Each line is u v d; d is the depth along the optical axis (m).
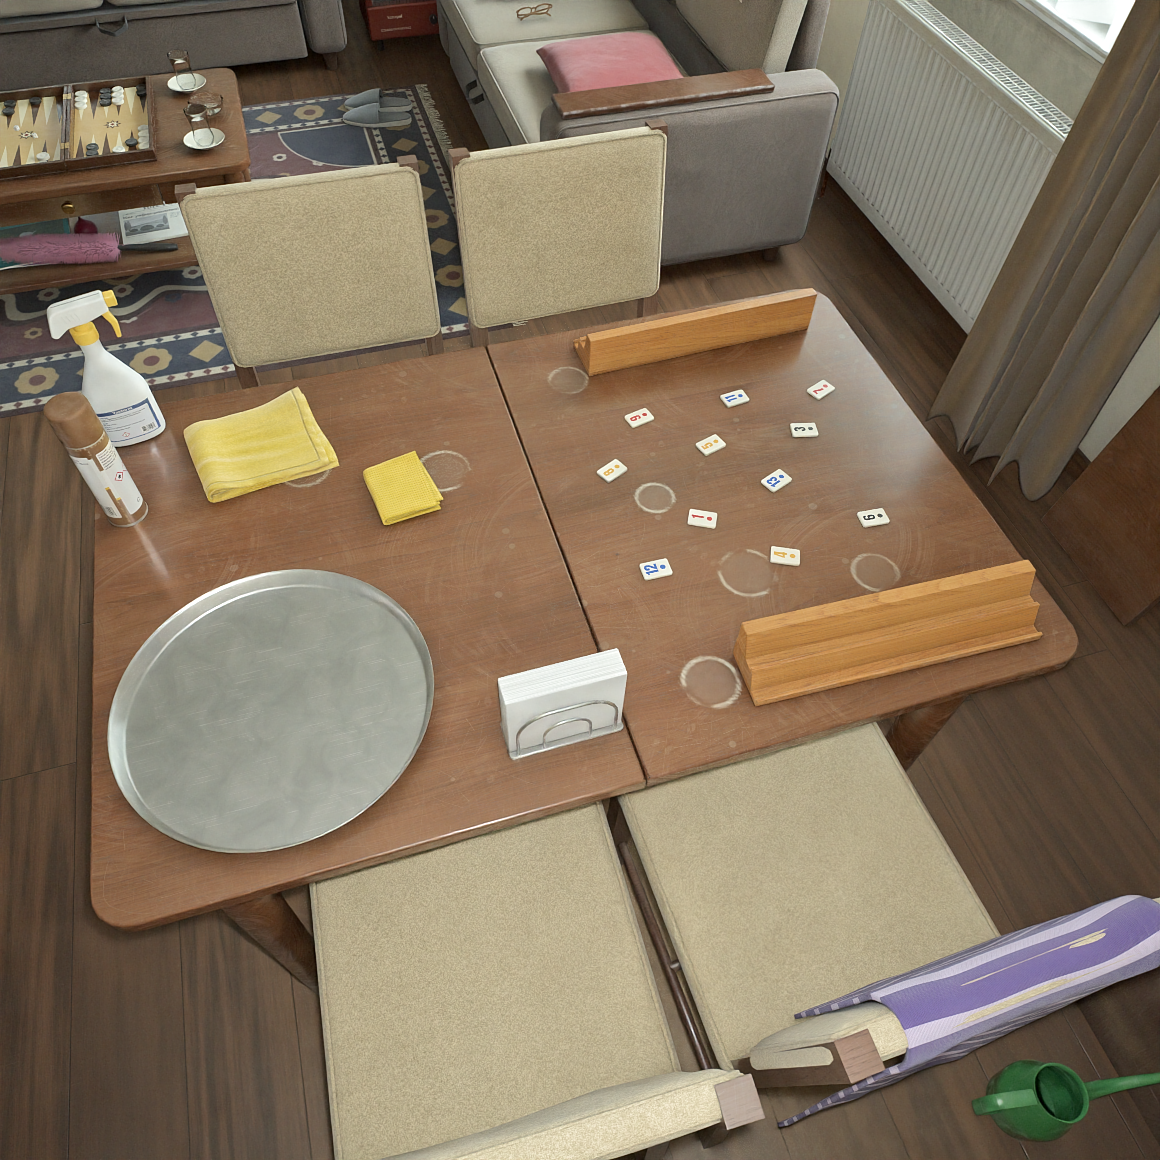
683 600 1.267
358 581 1.246
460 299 2.853
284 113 3.514
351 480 1.388
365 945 1.246
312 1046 1.606
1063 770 1.951
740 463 1.426
